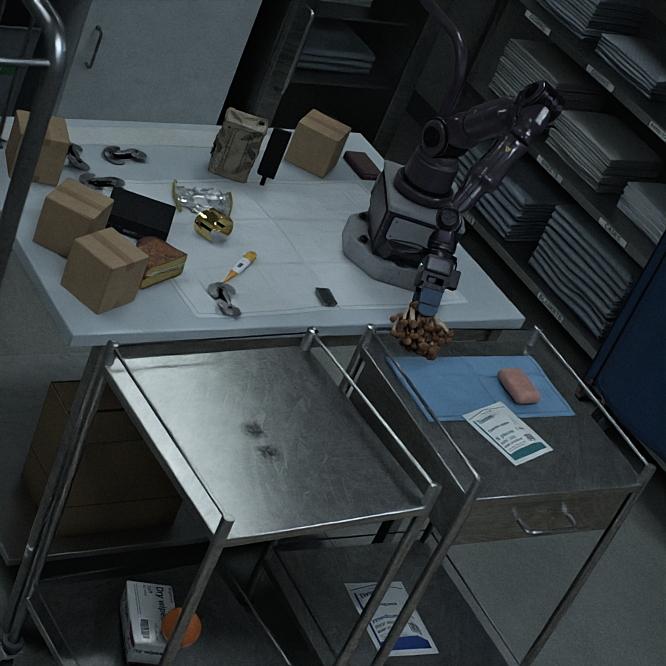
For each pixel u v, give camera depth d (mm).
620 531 4368
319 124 3507
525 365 3171
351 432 2772
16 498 3265
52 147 3028
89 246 2758
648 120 4555
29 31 1716
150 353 2885
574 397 3150
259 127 3302
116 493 3210
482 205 5265
